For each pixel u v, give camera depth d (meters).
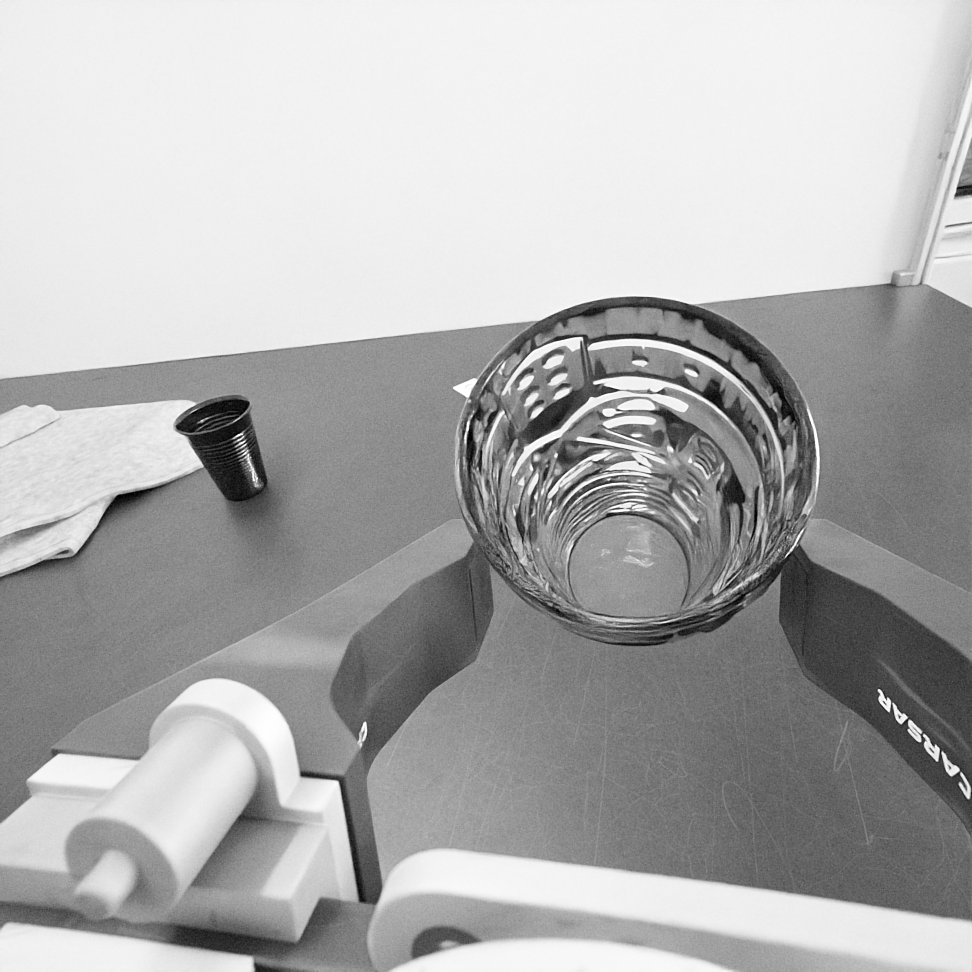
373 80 0.696
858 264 0.798
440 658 0.121
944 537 0.416
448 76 0.692
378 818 0.304
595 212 0.771
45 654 0.428
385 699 0.107
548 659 0.373
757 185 0.748
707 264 0.803
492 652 0.382
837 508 0.454
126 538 0.534
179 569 0.489
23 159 0.754
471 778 0.316
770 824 0.281
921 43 0.666
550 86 0.695
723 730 0.321
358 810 0.072
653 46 0.671
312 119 0.719
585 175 0.747
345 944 0.059
